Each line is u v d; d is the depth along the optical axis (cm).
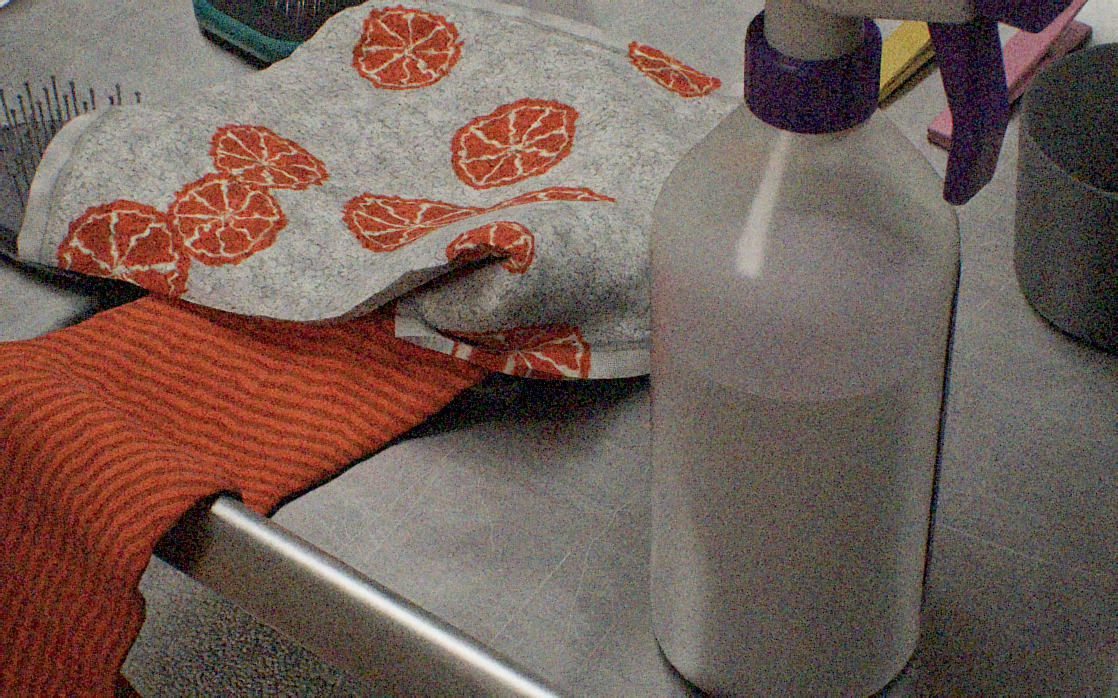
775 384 57.5
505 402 74.6
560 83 82.7
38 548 73.2
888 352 57.3
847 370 57.2
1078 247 73.6
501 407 74.4
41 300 78.7
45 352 72.0
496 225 71.2
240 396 73.8
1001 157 83.0
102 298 78.7
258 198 76.4
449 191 80.2
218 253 74.8
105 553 68.3
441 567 69.6
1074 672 66.1
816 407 57.9
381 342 74.1
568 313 72.8
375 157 80.8
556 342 74.0
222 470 68.4
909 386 58.5
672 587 64.3
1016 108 85.0
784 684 64.2
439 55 84.5
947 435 73.1
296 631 67.2
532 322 72.3
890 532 61.5
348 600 64.8
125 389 72.6
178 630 101.7
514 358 73.4
